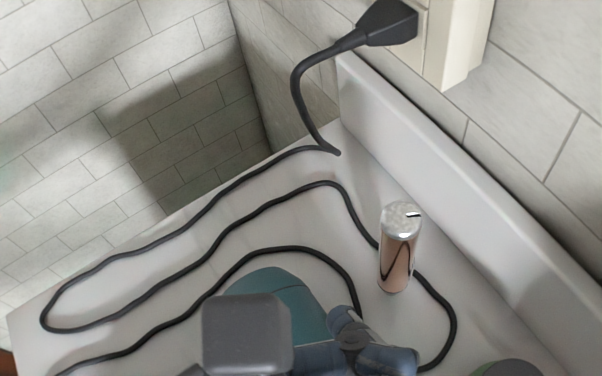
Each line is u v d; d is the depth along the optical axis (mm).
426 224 421
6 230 782
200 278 420
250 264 422
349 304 388
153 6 662
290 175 474
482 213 331
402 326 370
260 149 1058
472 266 391
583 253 277
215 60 807
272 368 88
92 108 725
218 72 830
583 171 244
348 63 416
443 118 358
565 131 243
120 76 716
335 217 439
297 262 417
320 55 240
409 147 386
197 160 964
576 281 271
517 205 310
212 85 844
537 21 220
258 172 476
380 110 398
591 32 192
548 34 218
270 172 480
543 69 234
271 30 620
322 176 468
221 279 410
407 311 377
